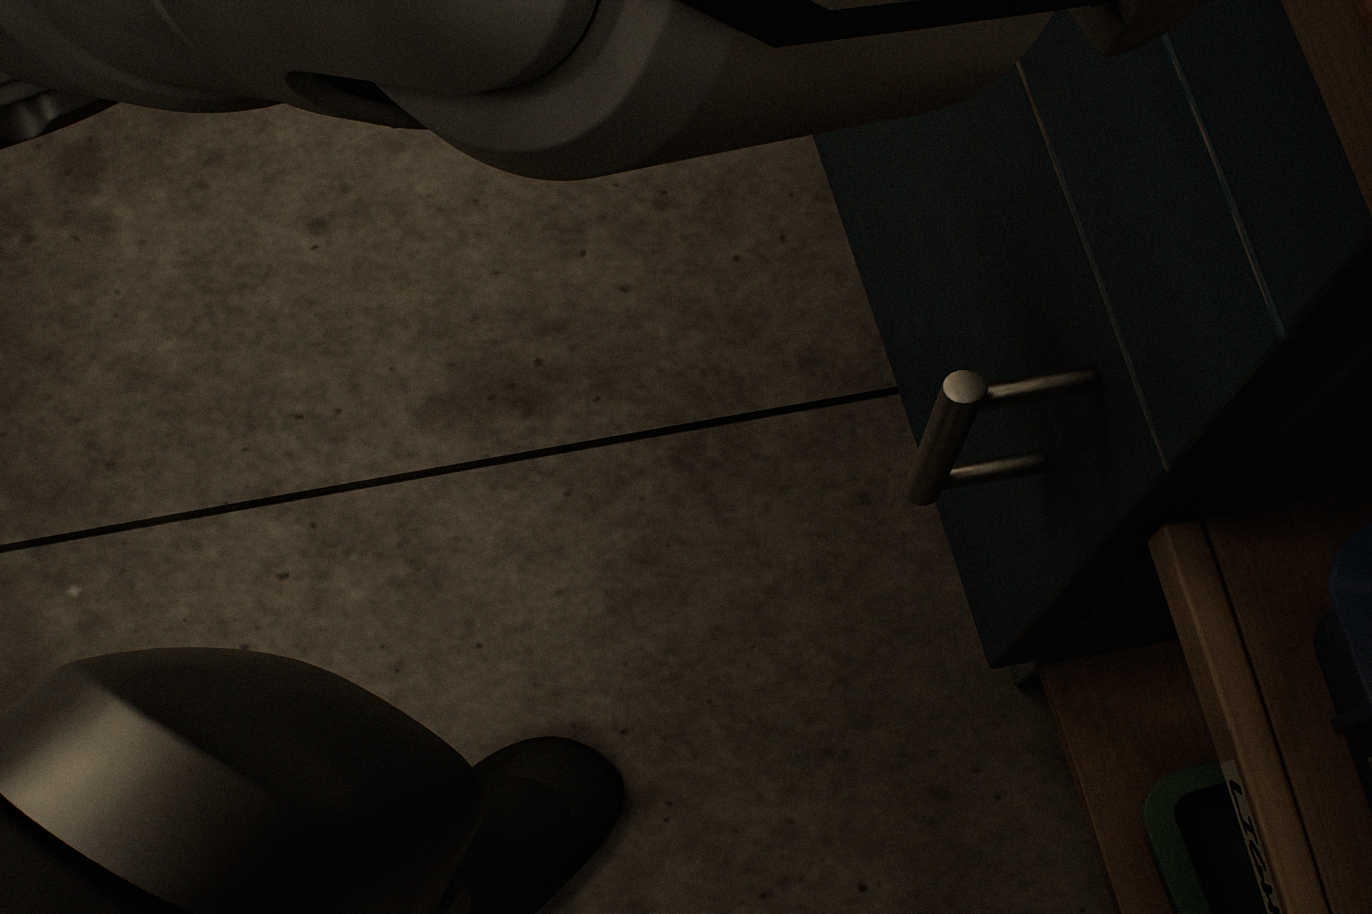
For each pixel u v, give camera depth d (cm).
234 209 133.4
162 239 133.1
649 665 127.0
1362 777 74.4
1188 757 114.7
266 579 128.3
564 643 127.3
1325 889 74.7
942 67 22.4
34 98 31.7
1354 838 75.1
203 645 127.5
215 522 129.1
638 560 128.3
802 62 21.0
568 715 126.4
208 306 132.1
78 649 127.5
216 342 131.6
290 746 59.4
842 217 122.0
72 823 54.9
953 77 22.7
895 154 100.2
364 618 127.8
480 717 126.4
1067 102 68.2
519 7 20.6
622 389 130.6
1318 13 39.1
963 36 22.0
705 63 20.4
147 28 25.1
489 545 128.6
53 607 128.1
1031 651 112.3
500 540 128.7
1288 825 75.2
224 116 134.8
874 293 118.8
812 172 133.5
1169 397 66.9
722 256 132.4
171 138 134.5
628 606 127.8
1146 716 115.2
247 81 24.8
